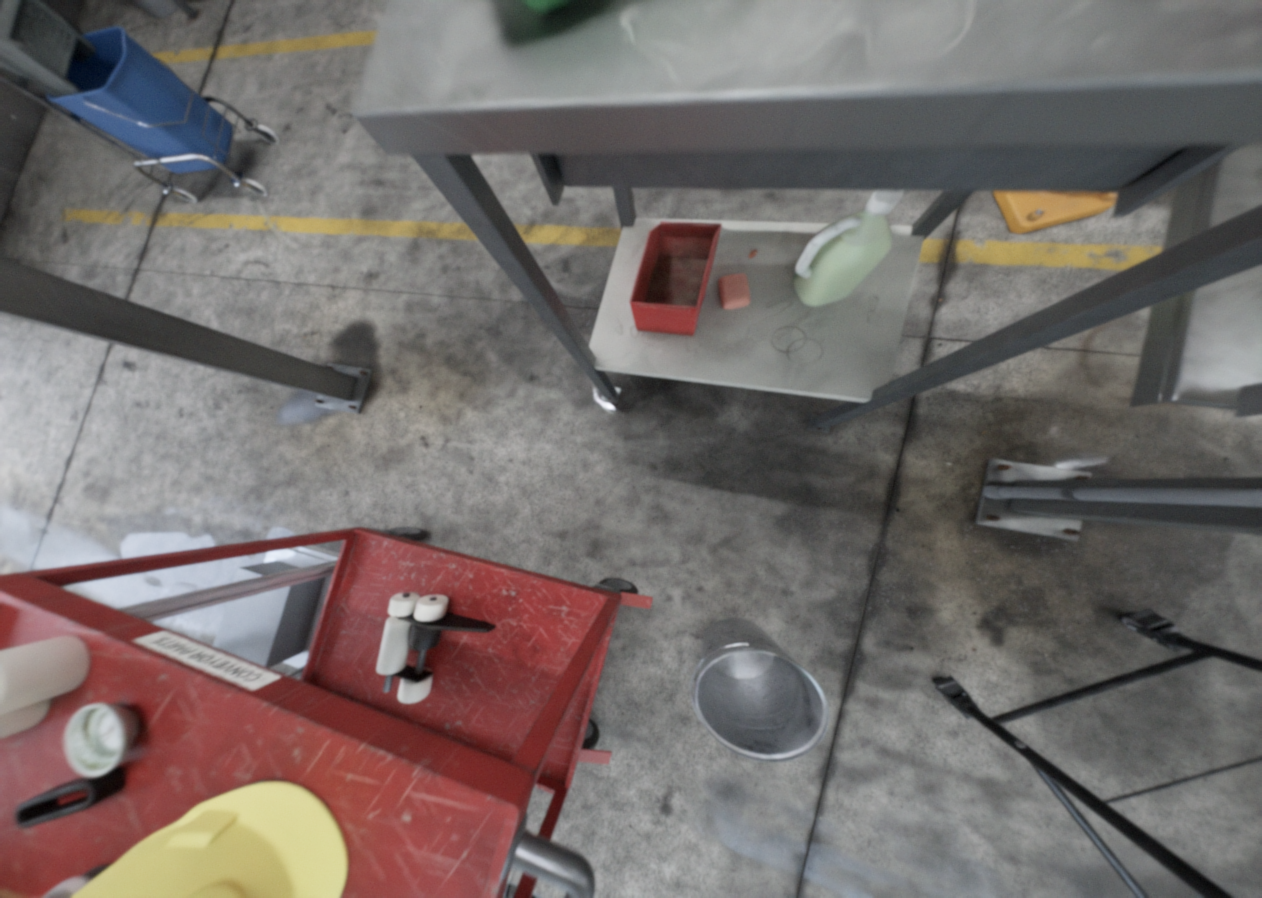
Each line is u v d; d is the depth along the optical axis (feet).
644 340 2.612
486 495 3.803
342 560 3.226
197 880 0.968
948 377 1.699
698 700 2.472
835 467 3.166
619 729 3.294
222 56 5.423
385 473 4.080
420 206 4.380
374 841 1.113
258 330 4.694
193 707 1.302
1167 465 2.715
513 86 0.745
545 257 3.962
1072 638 2.719
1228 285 1.172
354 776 1.149
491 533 3.746
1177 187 1.319
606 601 2.606
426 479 3.967
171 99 4.034
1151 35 0.526
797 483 3.213
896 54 0.596
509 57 0.755
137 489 4.827
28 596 1.444
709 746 3.132
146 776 1.311
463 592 3.037
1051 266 3.000
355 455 4.187
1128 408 2.798
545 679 2.823
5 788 1.444
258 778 1.218
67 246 5.690
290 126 4.974
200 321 4.924
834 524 3.120
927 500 3.001
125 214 5.486
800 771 2.978
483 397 3.933
